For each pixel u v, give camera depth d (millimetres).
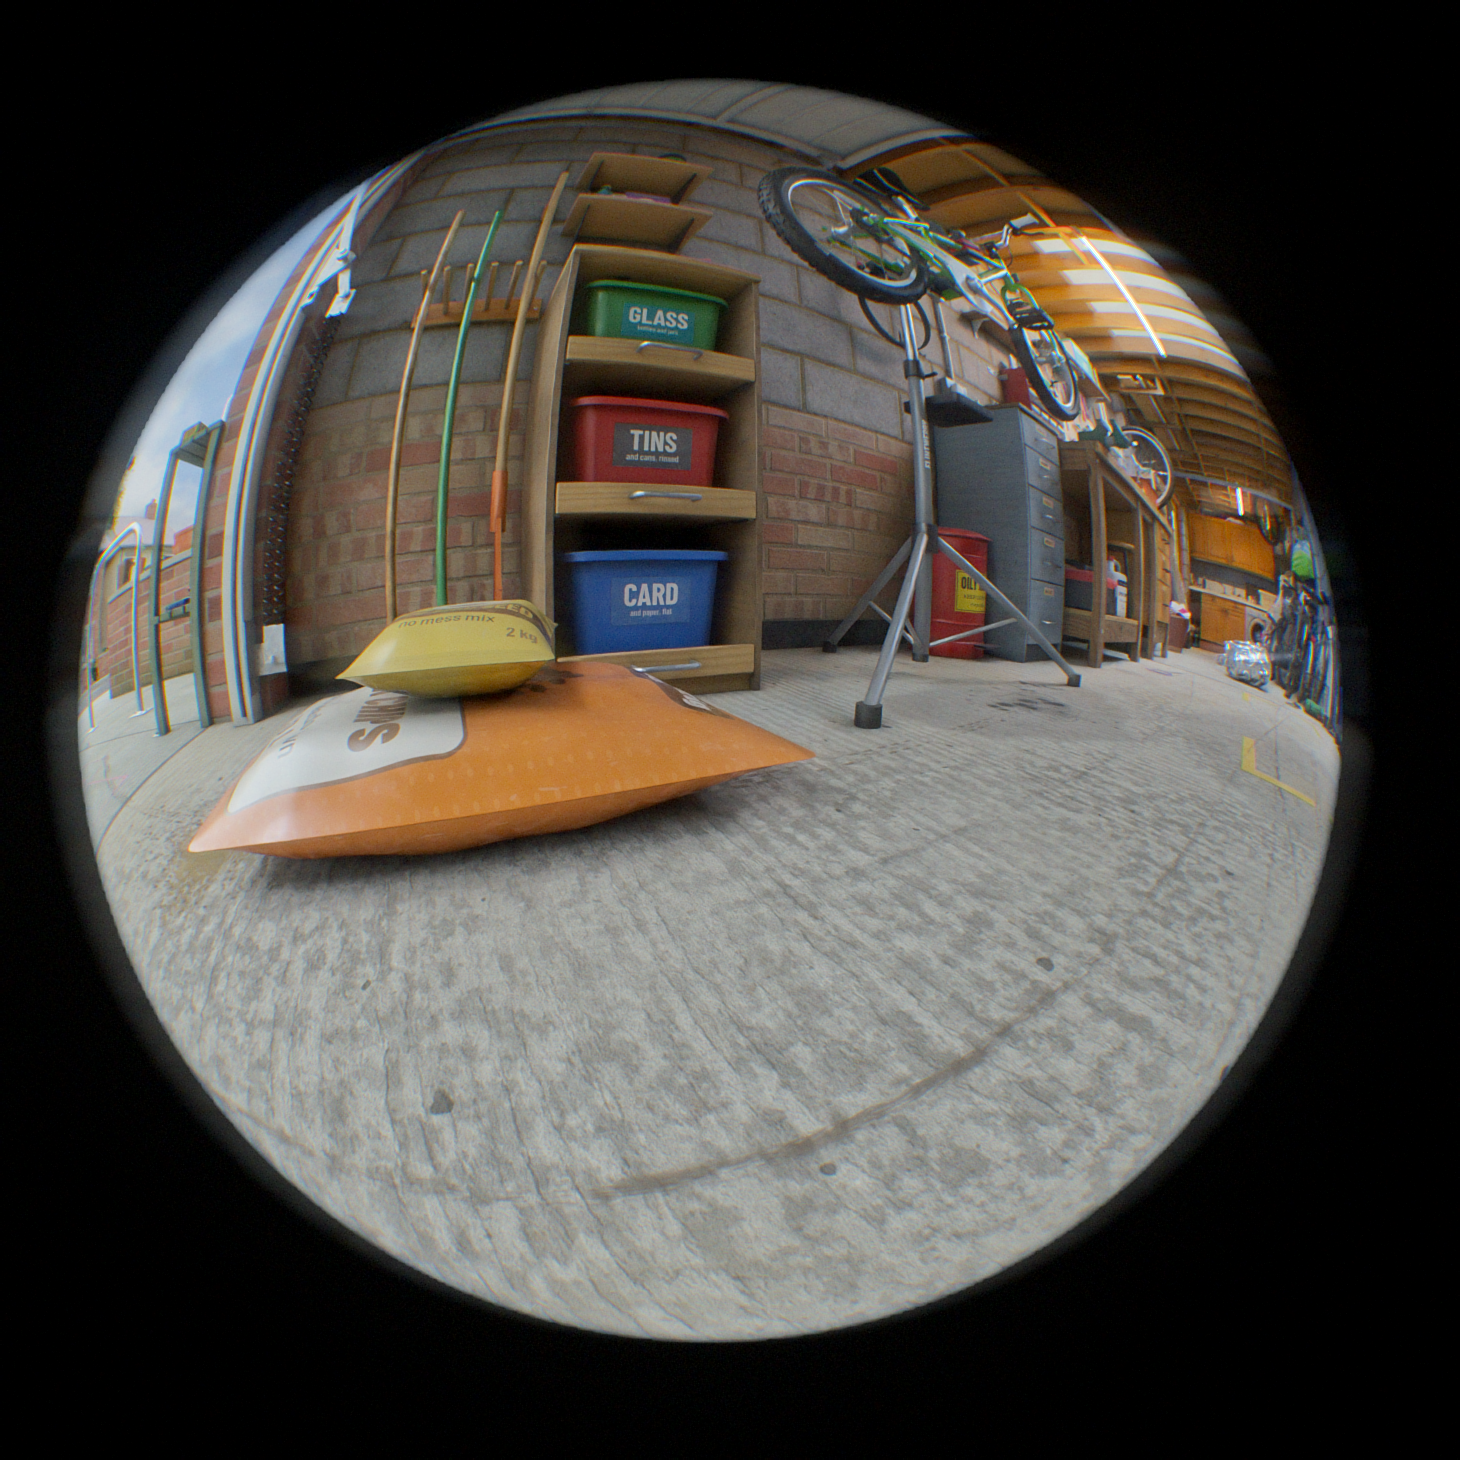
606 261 647
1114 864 333
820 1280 67
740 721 528
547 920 318
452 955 267
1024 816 451
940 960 270
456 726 373
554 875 374
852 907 338
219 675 686
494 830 365
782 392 1315
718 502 859
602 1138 154
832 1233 96
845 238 554
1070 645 2198
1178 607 2773
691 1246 94
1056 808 460
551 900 342
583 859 401
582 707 441
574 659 820
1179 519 4147
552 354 705
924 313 1376
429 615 401
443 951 268
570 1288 56
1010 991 228
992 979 242
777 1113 172
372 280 655
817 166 846
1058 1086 142
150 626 501
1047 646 1107
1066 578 1604
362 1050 166
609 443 798
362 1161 90
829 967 277
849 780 566
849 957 285
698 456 876
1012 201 787
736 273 724
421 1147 119
